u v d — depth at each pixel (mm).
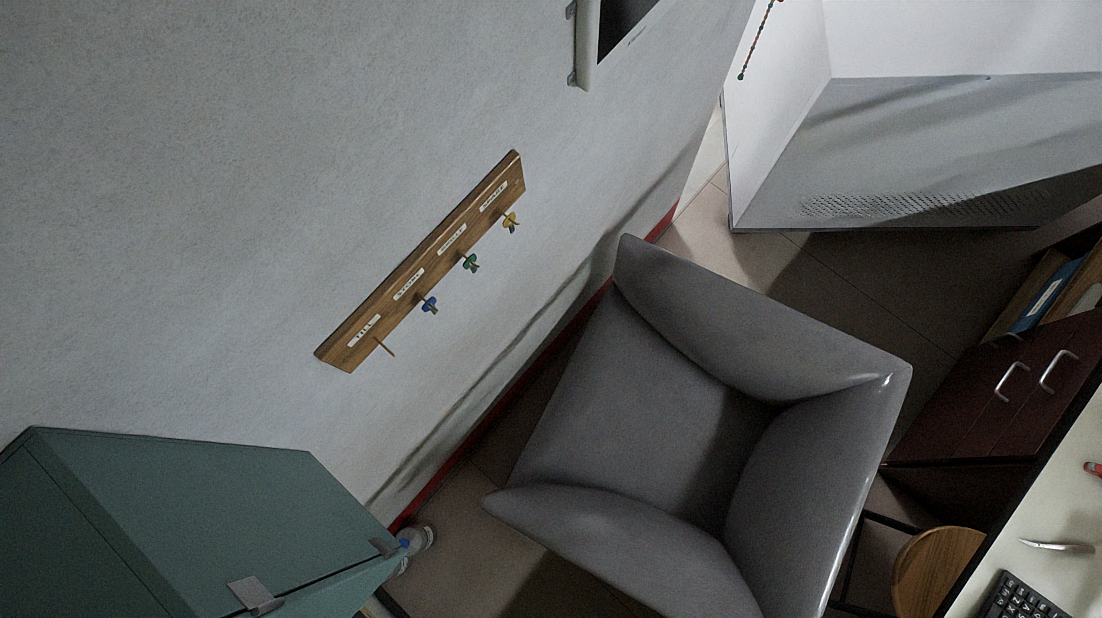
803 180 1706
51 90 307
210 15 345
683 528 1340
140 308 449
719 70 1327
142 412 532
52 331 403
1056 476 1209
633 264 1433
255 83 399
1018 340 1693
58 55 299
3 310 366
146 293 444
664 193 1760
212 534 499
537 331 1628
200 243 453
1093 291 1719
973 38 1281
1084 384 1303
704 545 1312
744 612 1215
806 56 1404
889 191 1767
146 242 414
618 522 1292
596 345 1620
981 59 1267
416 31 486
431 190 673
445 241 755
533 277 1241
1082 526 1184
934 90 1310
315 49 419
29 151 318
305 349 686
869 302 2089
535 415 2031
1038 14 1290
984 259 2114
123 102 339
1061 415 1288
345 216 576
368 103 497
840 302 2093
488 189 754
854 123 1432
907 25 1296
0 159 310
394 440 1225
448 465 1904
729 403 1545
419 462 1543
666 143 1383
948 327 2056
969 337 2045
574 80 768
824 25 1306
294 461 803
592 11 643
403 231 684
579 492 1362
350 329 710
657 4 764
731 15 1130
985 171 1649
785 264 2137
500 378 1652
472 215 767
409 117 553
